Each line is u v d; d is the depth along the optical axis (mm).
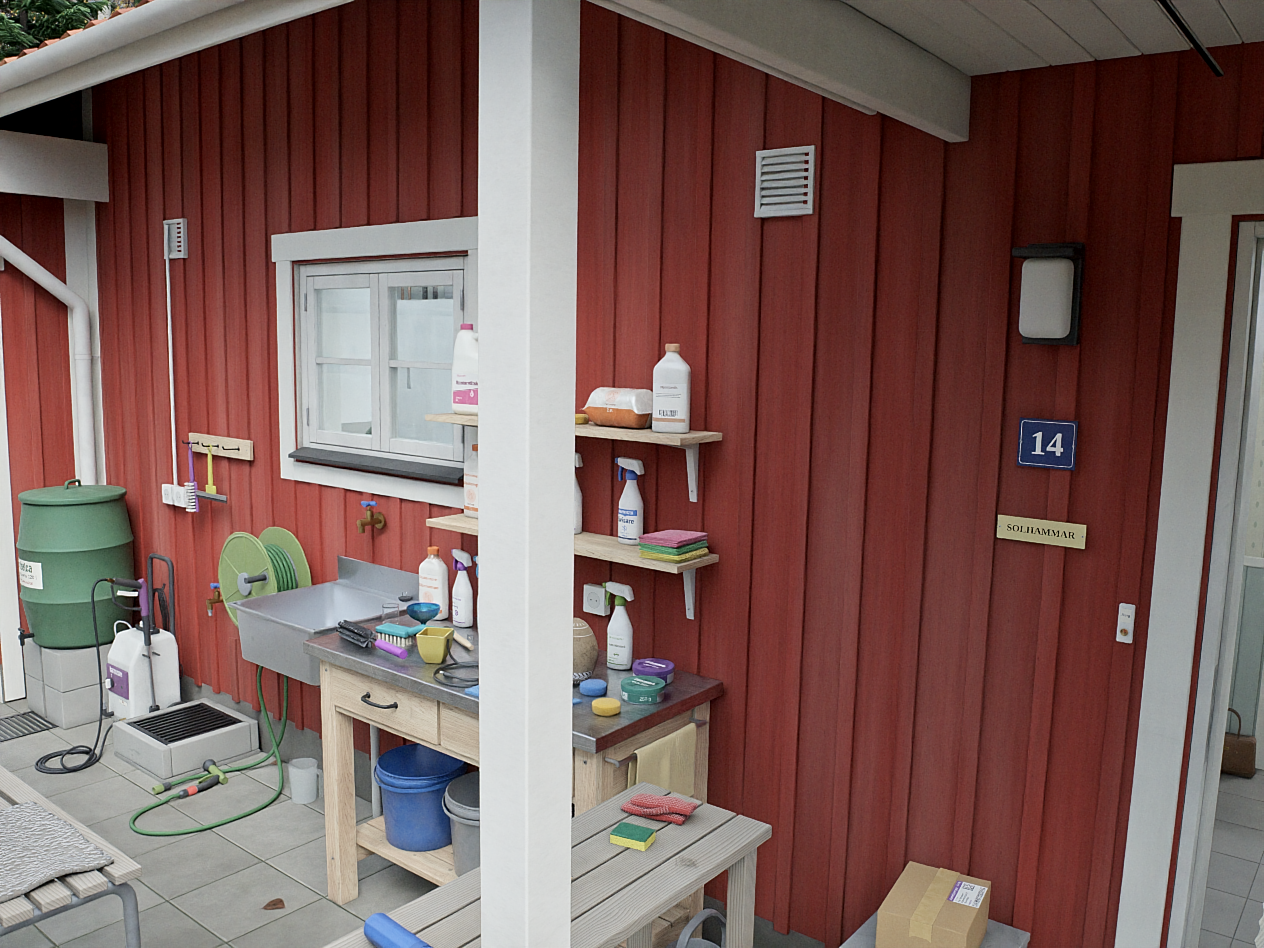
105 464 5179
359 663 3041
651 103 2887
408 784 3195
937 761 2555
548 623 1332
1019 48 2093
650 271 2945
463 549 3563
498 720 1351
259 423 4283
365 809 3993
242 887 3396
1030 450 2325
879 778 2659
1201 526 2122
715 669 2952
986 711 2465
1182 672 2170
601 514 3144
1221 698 2205
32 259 4891
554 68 1242
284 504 4223
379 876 3497
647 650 3083
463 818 3027
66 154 4727
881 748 2648
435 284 3561
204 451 4518
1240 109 2002
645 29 2892
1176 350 2121
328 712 3236
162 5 3104
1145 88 2119
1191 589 2145
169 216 4592
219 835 3754
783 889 2859
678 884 1973
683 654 3018
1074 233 2225
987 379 2376
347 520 3965
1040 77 2248
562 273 1289
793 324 2693
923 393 2476
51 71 3745
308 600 3886
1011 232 2310
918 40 2063
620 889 1958
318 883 3439
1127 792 2276
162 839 3700
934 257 2426
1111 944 2324
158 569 4928
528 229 1237
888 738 2633
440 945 1755
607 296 3050
